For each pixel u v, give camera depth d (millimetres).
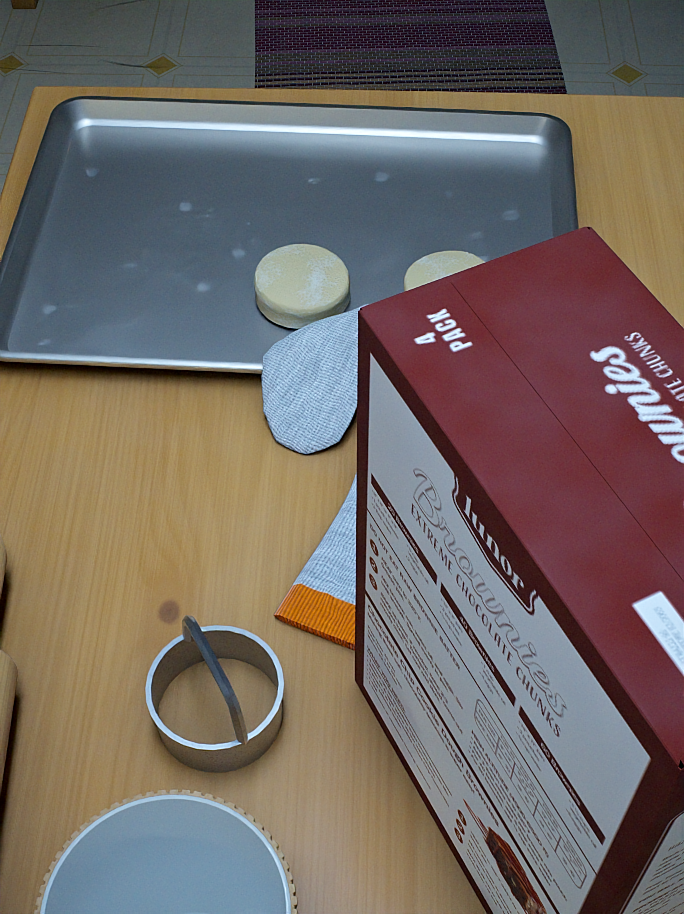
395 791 635
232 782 639
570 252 467
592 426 417
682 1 2603
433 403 423
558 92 2404
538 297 453
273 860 503
